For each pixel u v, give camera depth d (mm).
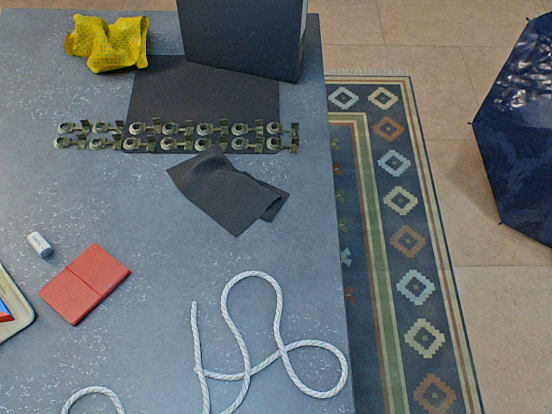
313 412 838
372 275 1832
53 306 902
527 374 1667
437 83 2385
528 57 1796
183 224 1022
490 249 1915
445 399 1609
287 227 1027
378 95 2321
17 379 848
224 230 1018
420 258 1877
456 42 2548
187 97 1205
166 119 1165
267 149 1130
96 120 1160
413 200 2016
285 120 1183
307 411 839
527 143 1801
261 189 1050
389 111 2270
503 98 1851
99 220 1019
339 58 2452
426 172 2093
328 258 993
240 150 1125
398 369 1654
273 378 866
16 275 948
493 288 1829
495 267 1875
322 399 850
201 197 1055
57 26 1327
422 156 2138
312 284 962
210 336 900
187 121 1134
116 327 902
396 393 1613
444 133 2219
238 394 849
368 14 2641
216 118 1173
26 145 1113
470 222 1977
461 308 1781
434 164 2125
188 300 935
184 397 843
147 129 1143
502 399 1621
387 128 2215
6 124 1143
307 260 989
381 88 2346
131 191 1059
